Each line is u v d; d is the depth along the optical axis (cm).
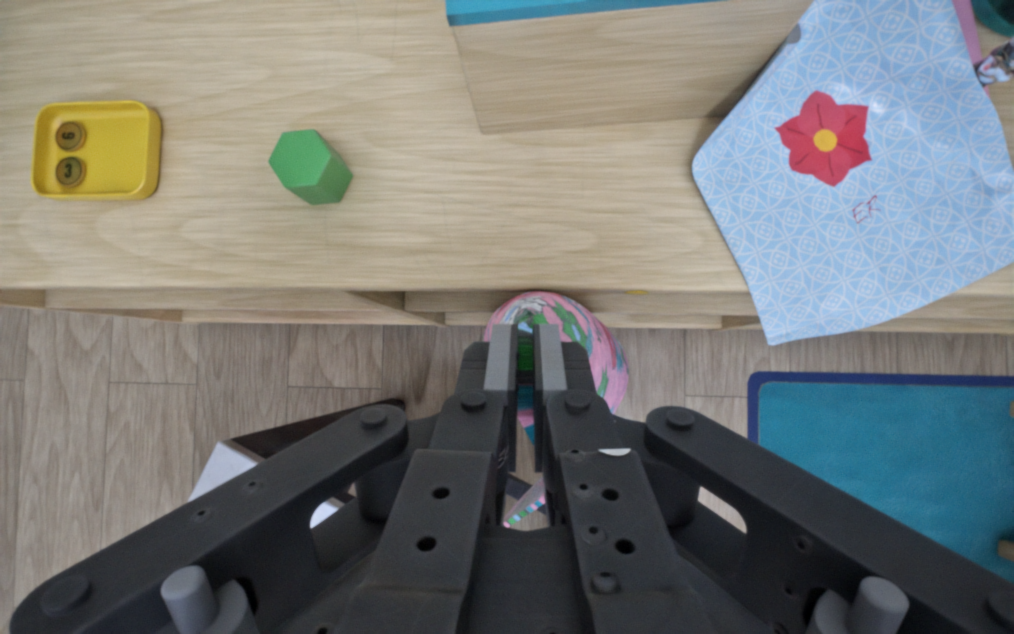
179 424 99.0
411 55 36.5
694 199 34.5
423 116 36.2
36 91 38.6
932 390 88.9
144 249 37.2
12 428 101.6
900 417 89.0
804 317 34.6
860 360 90.4
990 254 32.3
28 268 37.9
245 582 7.9
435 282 35.5
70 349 101.5
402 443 9.5
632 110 33.0
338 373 97.2
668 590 5.6
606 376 34.7
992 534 87.0
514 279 35.1
